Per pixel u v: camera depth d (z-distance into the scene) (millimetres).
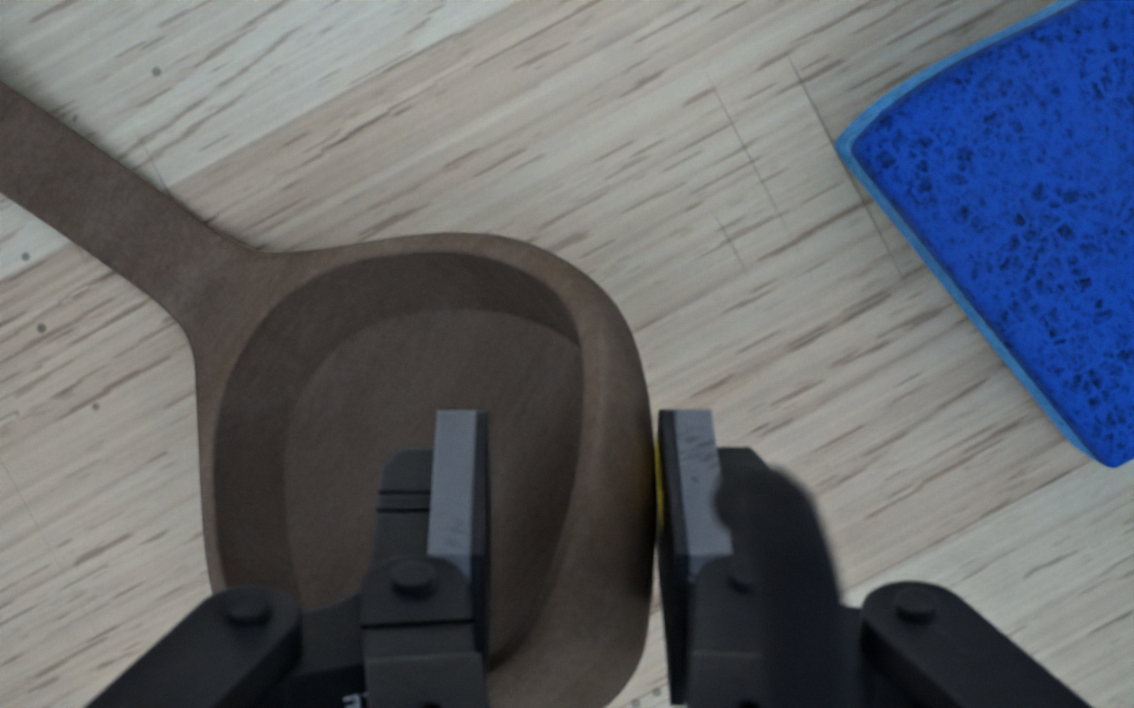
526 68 355
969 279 333
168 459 360
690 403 362
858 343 361
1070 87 330
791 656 95
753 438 362
